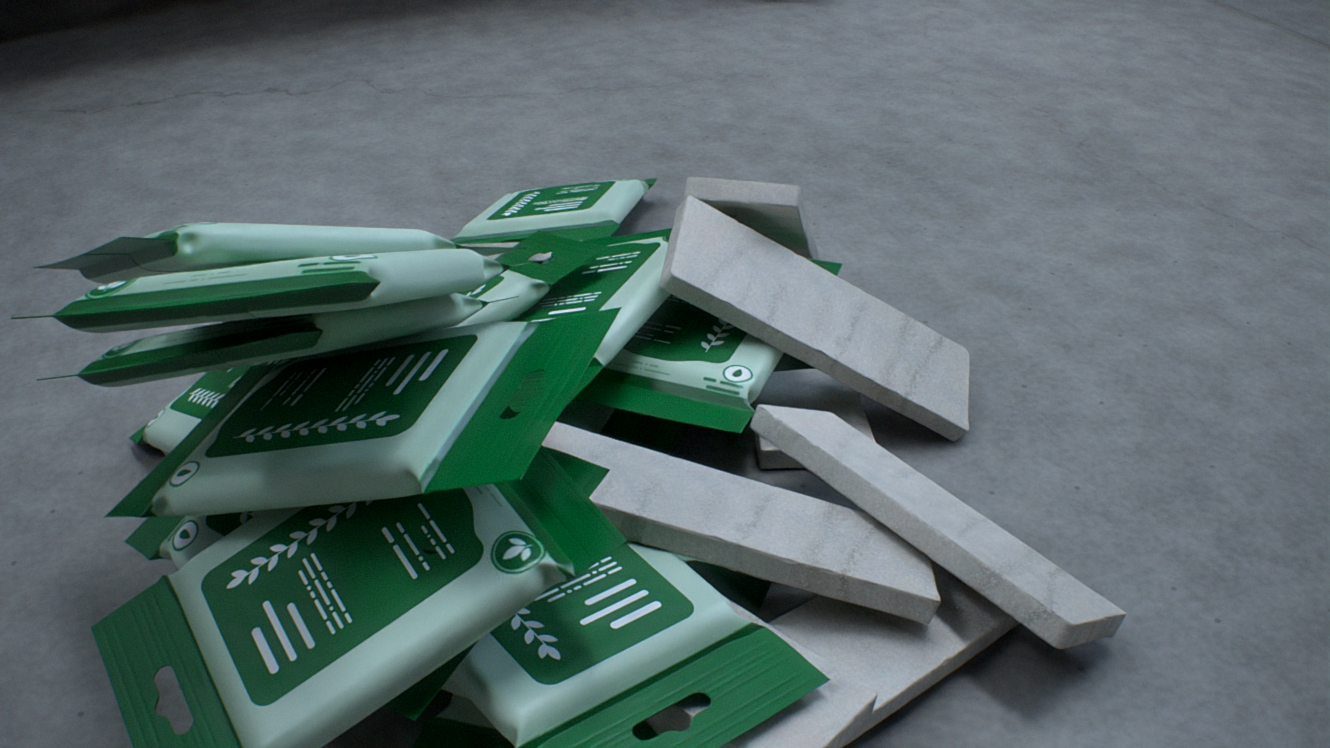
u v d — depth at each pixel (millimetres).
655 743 344
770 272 527
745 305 508
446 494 360
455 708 398
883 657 407
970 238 721
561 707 345
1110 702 407
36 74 1055
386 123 900
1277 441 537
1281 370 590
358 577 346
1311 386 577
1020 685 416
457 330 404
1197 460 527
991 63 1011
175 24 1173
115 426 560
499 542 342
